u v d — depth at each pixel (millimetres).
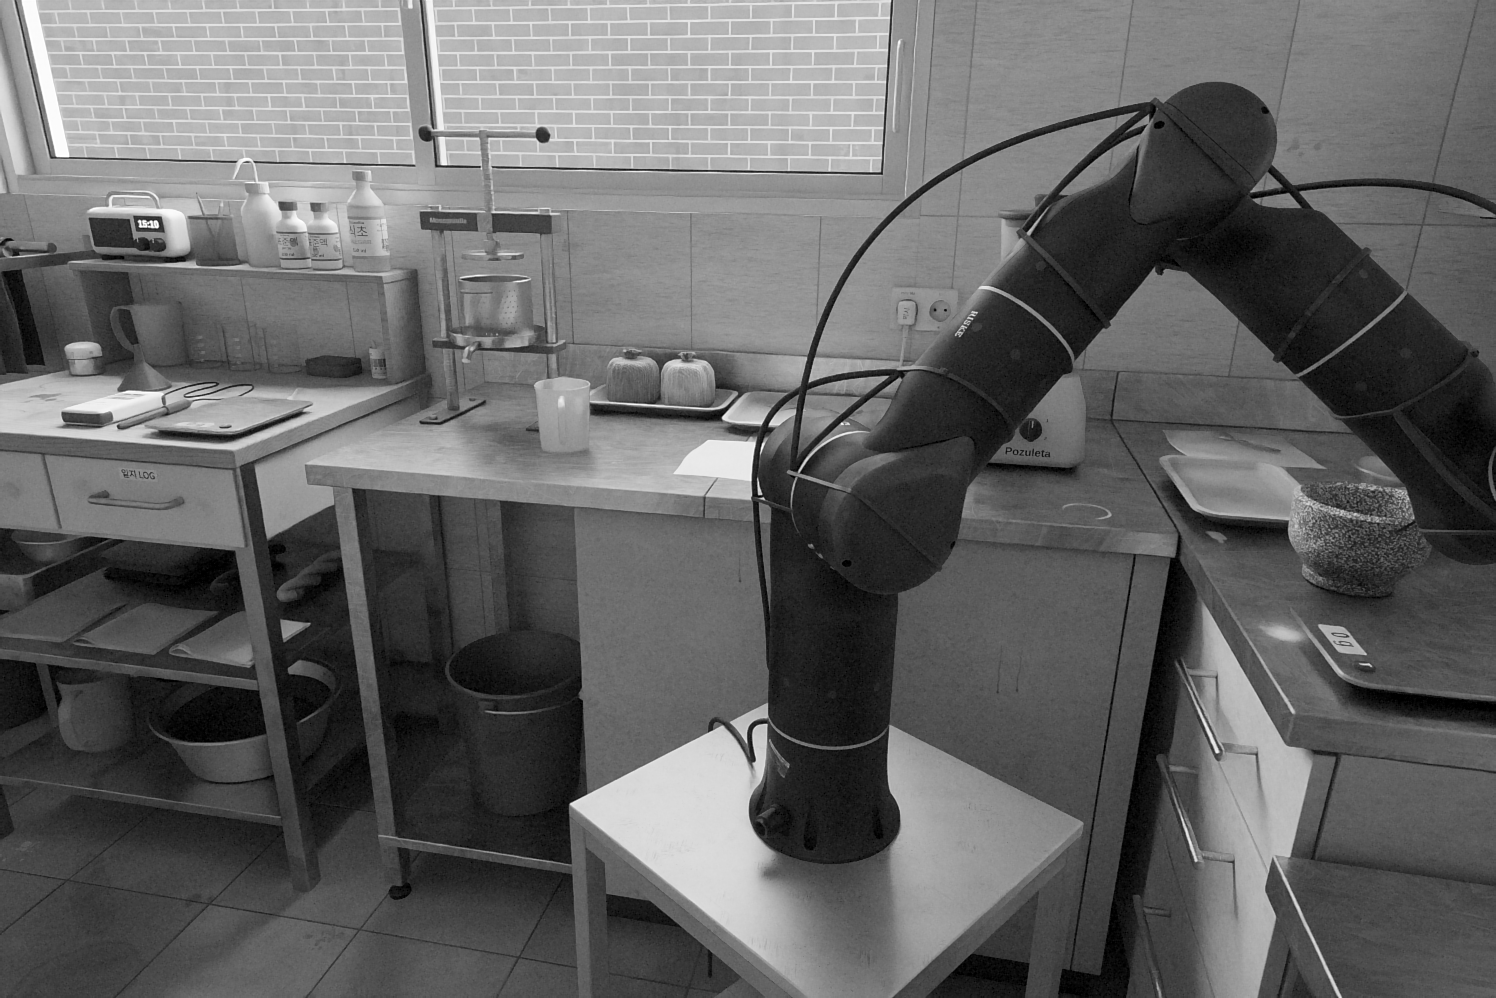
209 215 2009
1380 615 976
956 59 1672
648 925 1732
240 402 1714
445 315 1714
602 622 1485
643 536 1423
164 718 1885
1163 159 768
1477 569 1139
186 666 1707
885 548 788
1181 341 1745
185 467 1540
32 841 1930
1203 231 840
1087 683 1356
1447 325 1653
